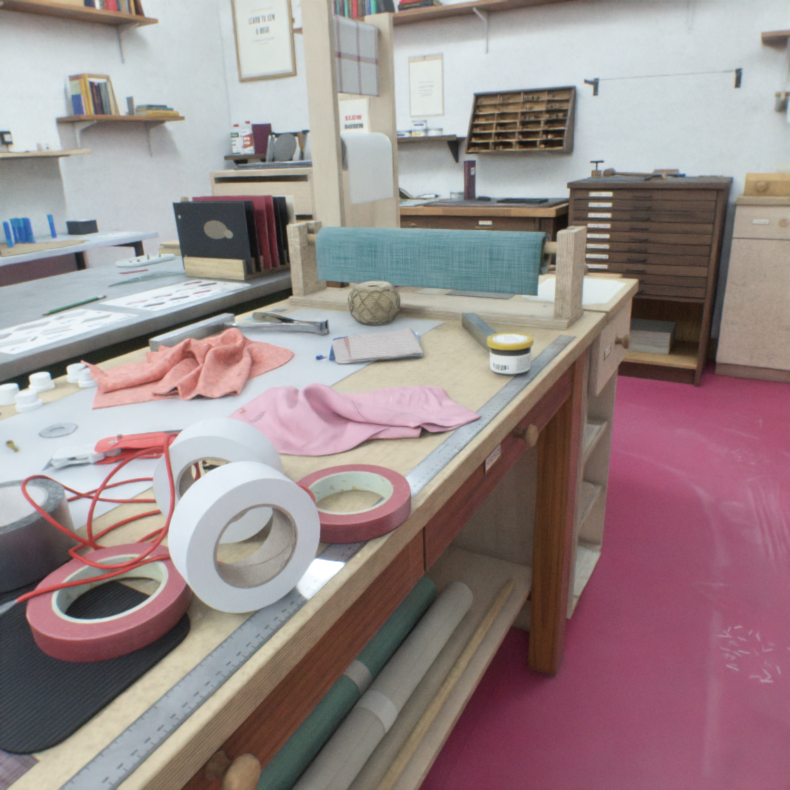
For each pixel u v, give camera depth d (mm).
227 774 434
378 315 1222
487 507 1589
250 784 442
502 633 1317
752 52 3083
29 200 3490
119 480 686
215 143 4605
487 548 1630
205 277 1650
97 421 844
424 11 3562
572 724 1384
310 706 561
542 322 1188
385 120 1699
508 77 3674
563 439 1302
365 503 625
